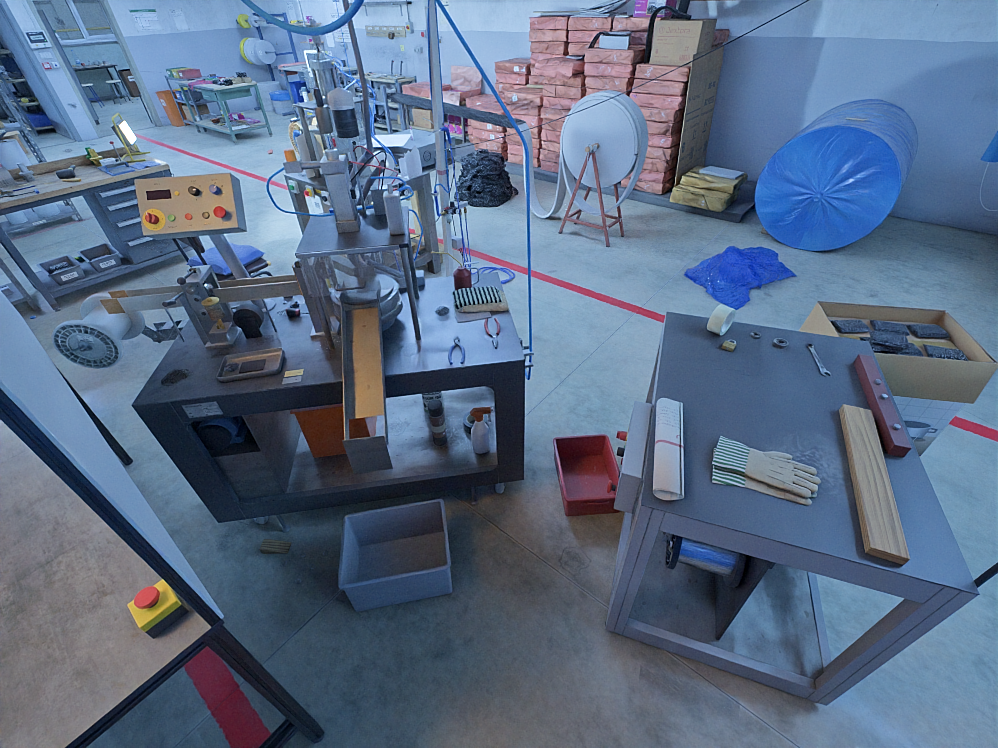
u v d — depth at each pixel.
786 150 3.699
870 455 1.234
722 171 4.605
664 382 1.526
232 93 7.270
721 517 1.136
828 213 3.708
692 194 4.505
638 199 4.979
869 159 3.400
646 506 1.168
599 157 3.863
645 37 4.658
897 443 1.247
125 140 3.698
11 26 7.044
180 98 8.358
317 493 1.905
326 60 2.948
